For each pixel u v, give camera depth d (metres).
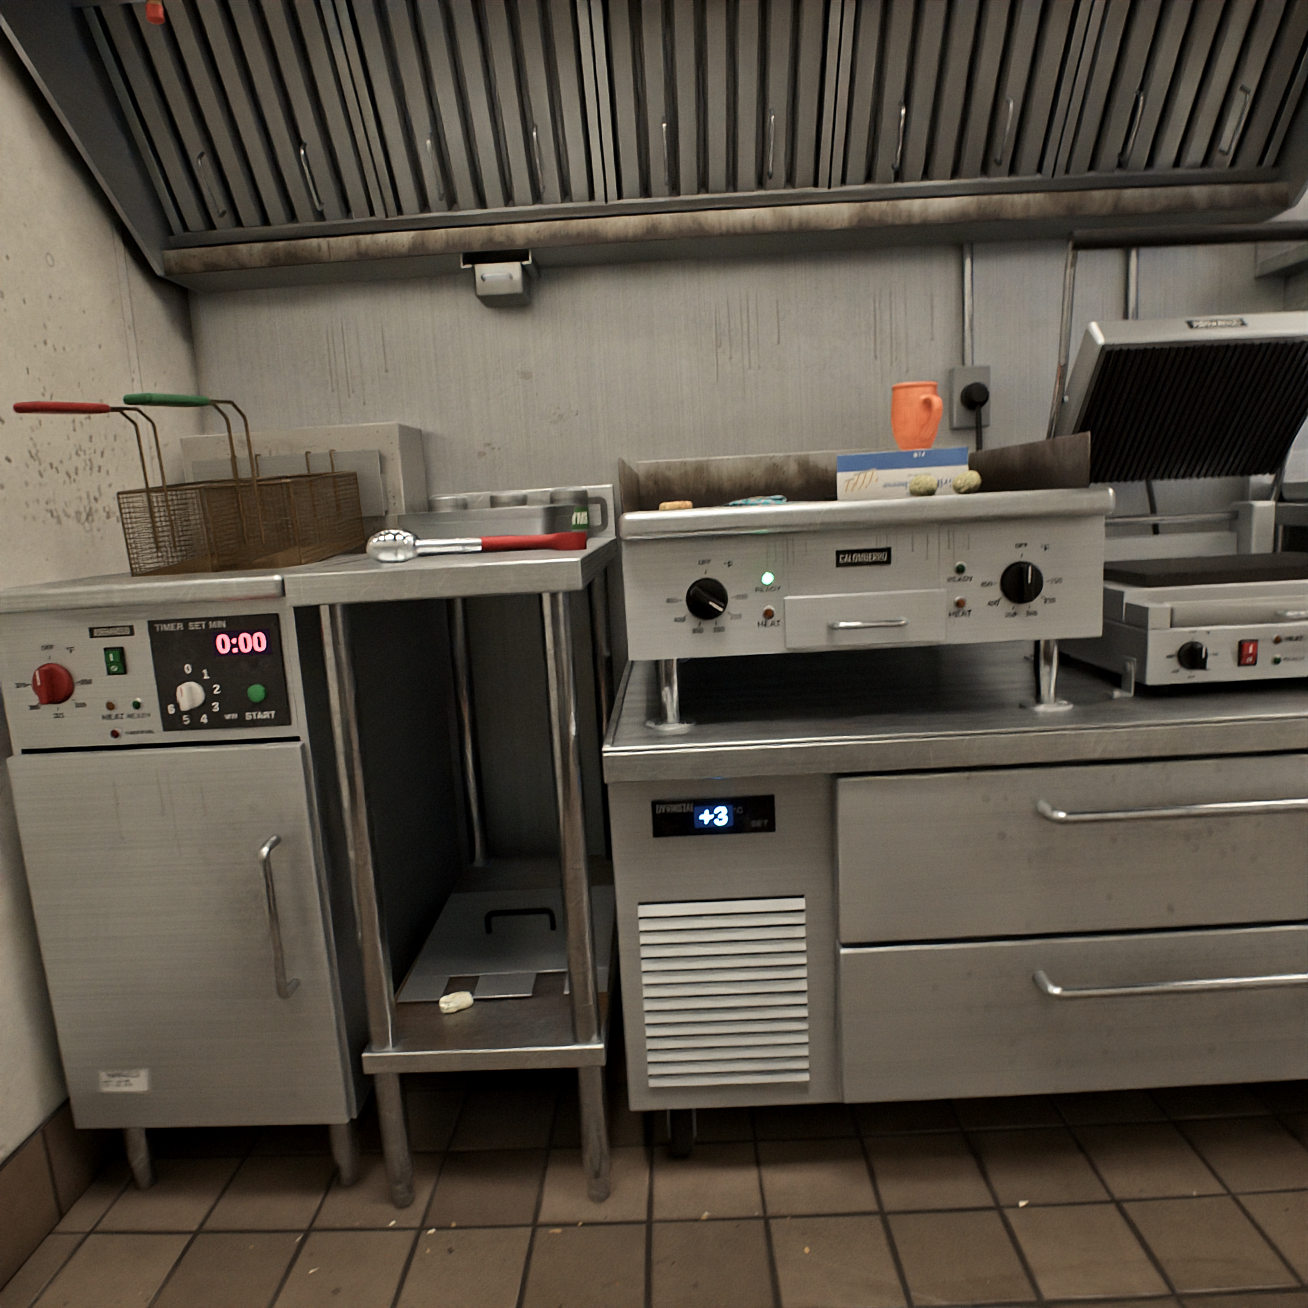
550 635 1.158
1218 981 1.147
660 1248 1.212
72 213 1.465
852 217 1.632
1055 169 1.633
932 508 1.137
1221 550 1.630
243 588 1.139
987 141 1.633
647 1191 1.319
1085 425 1.492
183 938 1.228
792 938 1.244
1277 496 1.601
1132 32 1.481
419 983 1.424
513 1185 1.343
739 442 1.849
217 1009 1.245
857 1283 1.138
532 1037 1.275
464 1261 1.207
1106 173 1.639
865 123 1.577
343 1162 1.339
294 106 1.539
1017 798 1.160
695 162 1.620
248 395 1.852
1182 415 1.477
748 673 1.626
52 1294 1.175
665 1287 1.149
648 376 1.831
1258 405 1.463
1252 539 1.588
